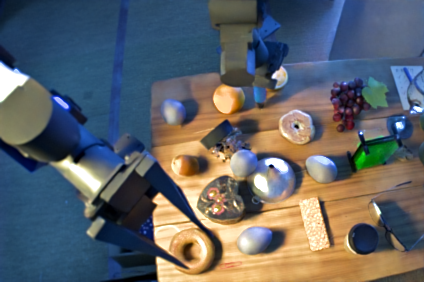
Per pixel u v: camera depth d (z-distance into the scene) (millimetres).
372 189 792
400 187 802
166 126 783
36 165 310
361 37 1440
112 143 1466
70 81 1546
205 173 757
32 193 1339
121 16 1715
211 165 765
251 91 840
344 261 729
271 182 719
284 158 791
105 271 1279
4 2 1671
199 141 727
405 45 1379
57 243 1286
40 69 1549
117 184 278
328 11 1881
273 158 759
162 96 808
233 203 687
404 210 783
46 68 1555
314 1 1897
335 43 1541
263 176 721
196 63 1659
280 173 729
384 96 826
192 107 807
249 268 700
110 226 275
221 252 704
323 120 836
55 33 1634
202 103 814
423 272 1440
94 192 300
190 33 1720
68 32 1645
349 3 1285
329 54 1769
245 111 820
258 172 733
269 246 721
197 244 686
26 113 246
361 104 808
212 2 428
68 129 276
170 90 816
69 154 291
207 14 1777
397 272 733
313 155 802
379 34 1381
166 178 314
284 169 743
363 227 650
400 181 807
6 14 1645
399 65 926
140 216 349
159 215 713
